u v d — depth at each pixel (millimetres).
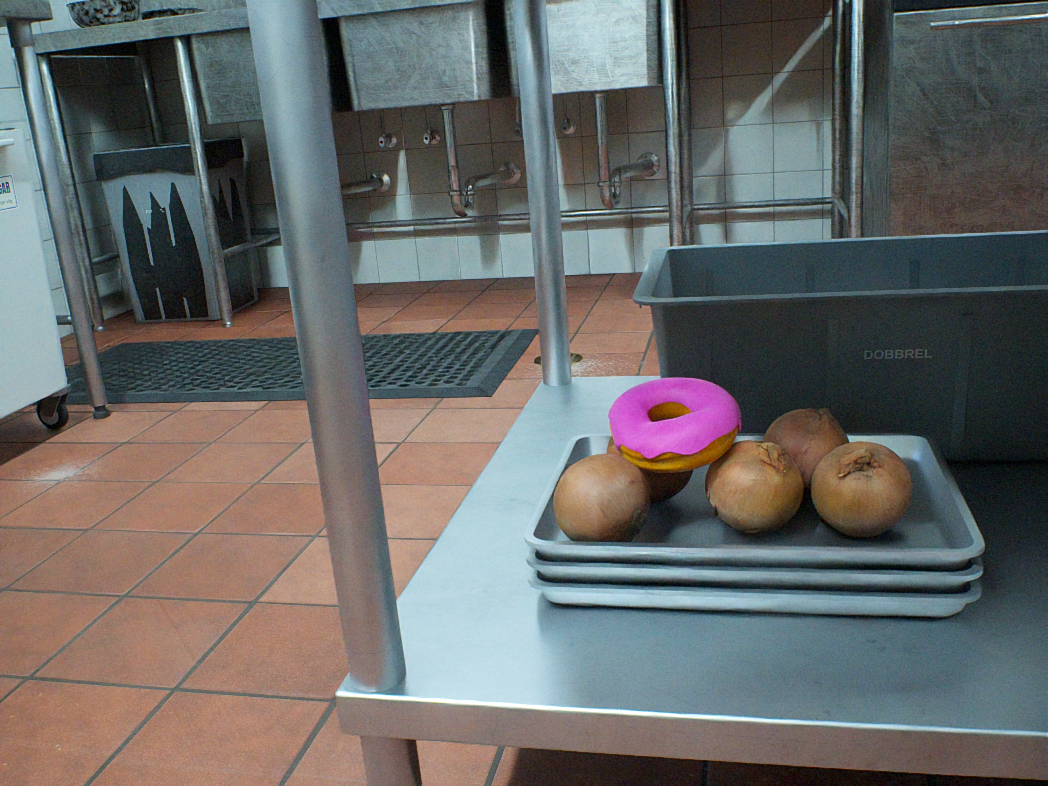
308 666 1170
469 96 2692
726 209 3158
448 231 3460
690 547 707
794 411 821
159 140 3494
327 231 580
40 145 2039
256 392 2291
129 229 3125
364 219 3513
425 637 735
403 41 2677
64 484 1835
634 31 2543
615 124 3222
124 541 1563
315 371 604
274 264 3644
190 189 3040
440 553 867
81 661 1221
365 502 633
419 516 1564
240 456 1908
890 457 733
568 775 947
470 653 708
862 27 2412
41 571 1479
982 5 2333
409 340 2650
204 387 2378
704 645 693
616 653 693
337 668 1161
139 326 3199
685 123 3087
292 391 2273
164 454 1956
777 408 971
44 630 1304
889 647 670
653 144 3216
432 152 3383
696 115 3158
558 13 2567
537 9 1177
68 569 1479
